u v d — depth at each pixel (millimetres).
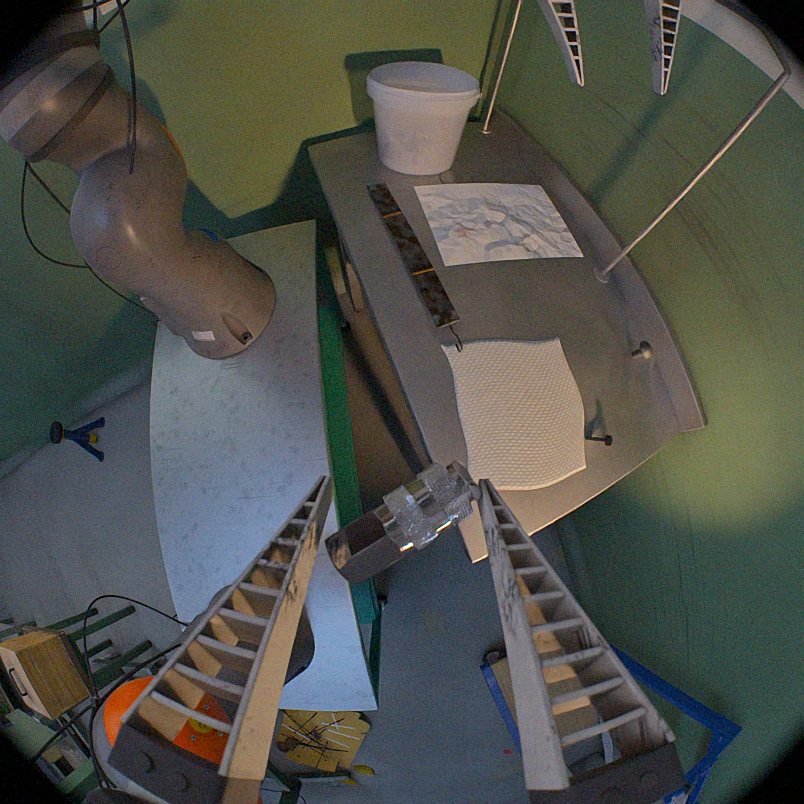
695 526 442
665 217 334
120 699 113
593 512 860
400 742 897
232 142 472
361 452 1197
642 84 208
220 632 56
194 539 500
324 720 899
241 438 549
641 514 628
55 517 985
